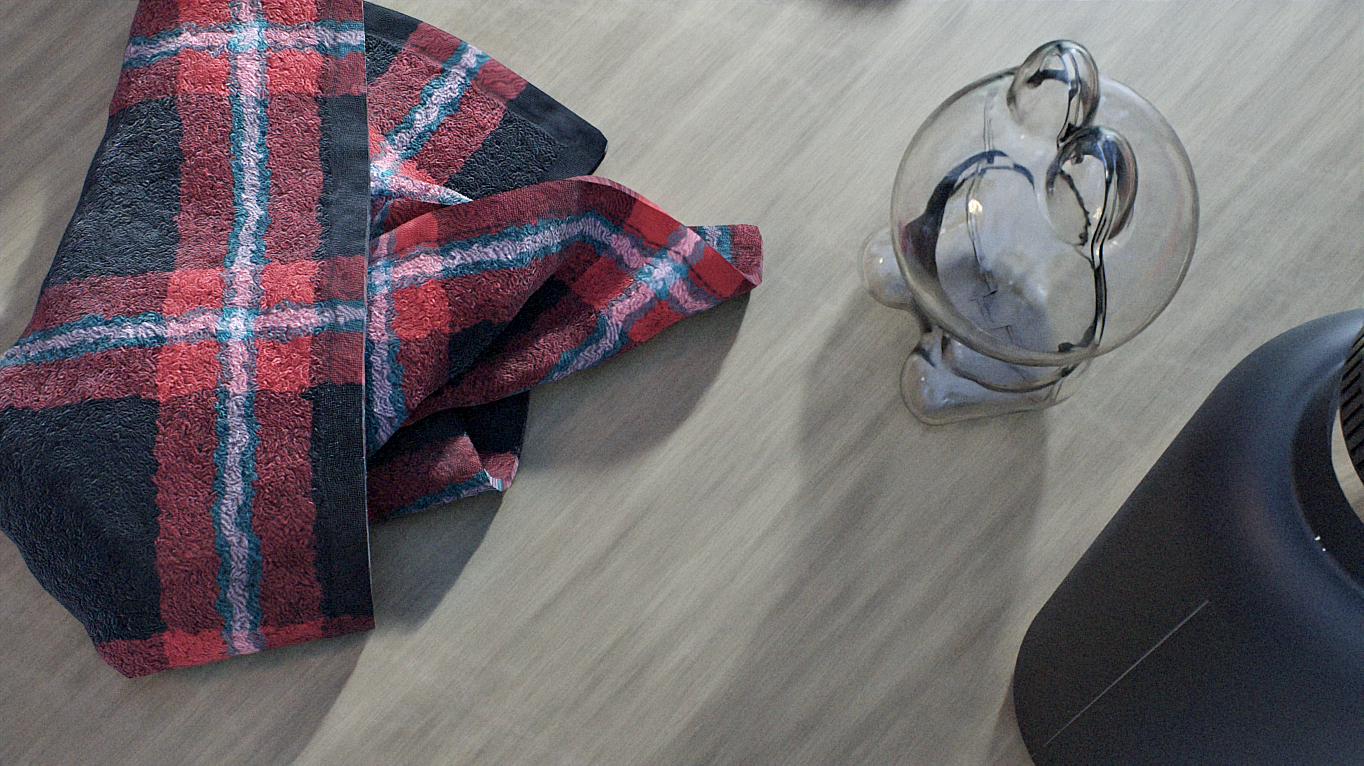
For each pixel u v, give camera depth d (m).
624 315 0.489
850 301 0.511
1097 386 0.502
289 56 0.517
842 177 0.526
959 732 0.467
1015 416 0.499
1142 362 0.505
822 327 0.508
